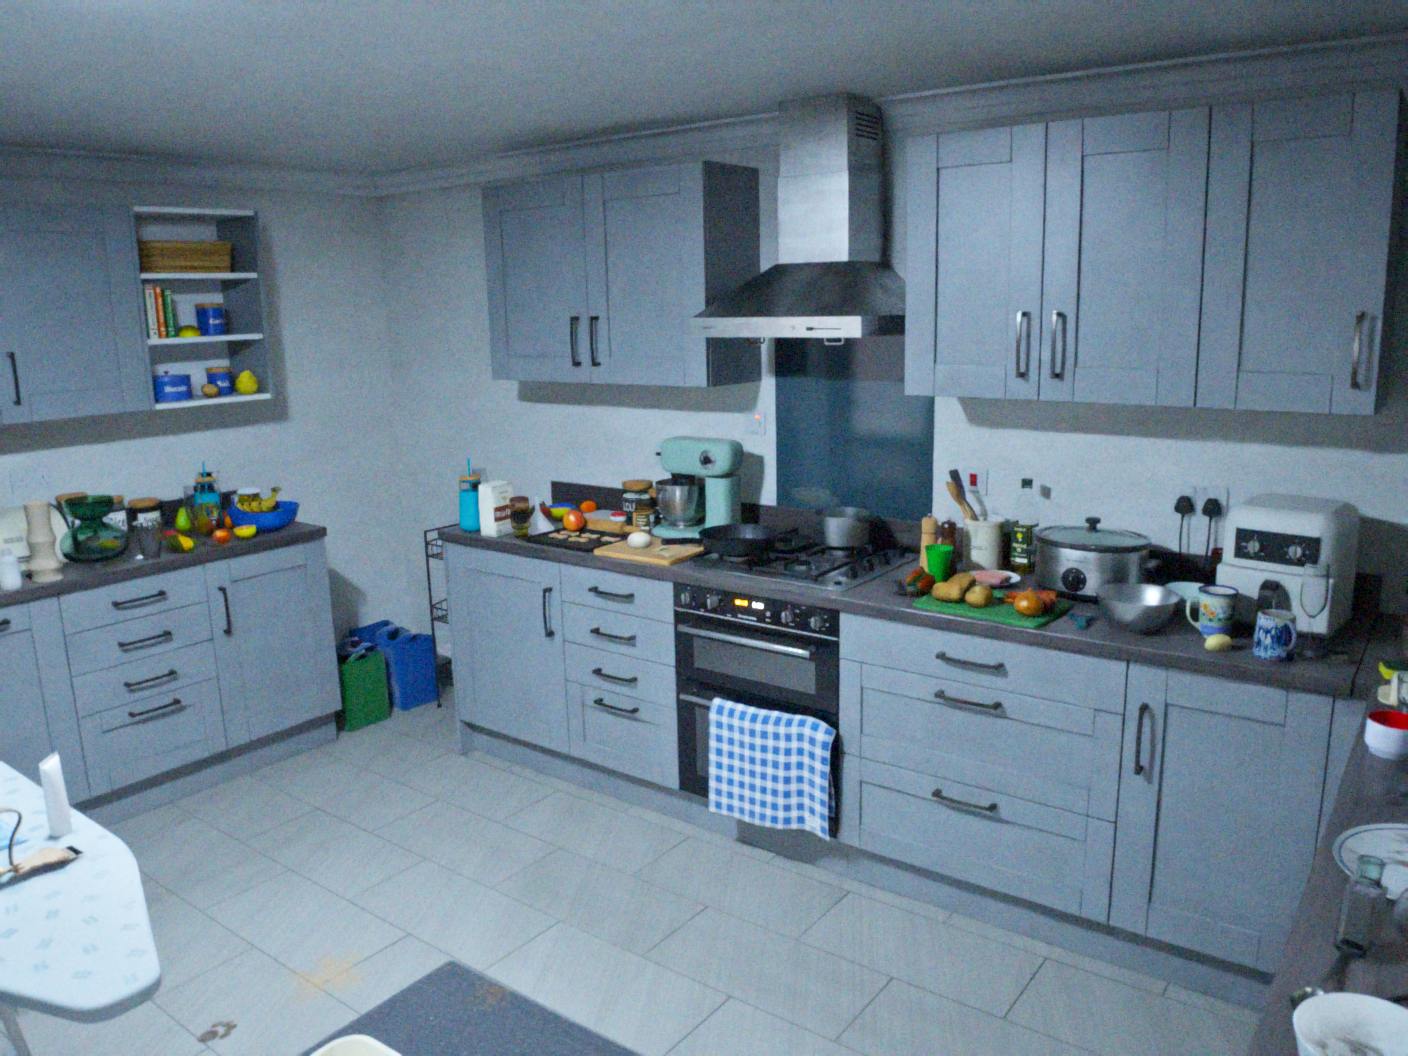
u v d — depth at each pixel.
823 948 2.873
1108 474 3.073
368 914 3.072
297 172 4.432
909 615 2.845
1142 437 2.997
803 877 3.237
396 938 2.951
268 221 4.404
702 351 3.473
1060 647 2.606
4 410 3.390
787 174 3.258
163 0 1.975
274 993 2.707
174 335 3.898
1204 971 2.608
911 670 2.895
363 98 3.008
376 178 4.729
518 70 2.719
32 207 3.387
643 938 2.938
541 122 3.512
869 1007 2.622
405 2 2.070
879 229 3.318
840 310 2.992
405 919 3.045
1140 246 2.617
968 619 2.745
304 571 4.084
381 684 4.514
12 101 2.804
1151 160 2.565
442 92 2.966
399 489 5.095
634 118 3.485
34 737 3.338
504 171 4.280
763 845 3.406
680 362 3.535
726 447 3.592
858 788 3.069
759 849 3.411
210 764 3.900
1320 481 2.740
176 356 4.122
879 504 3.538
